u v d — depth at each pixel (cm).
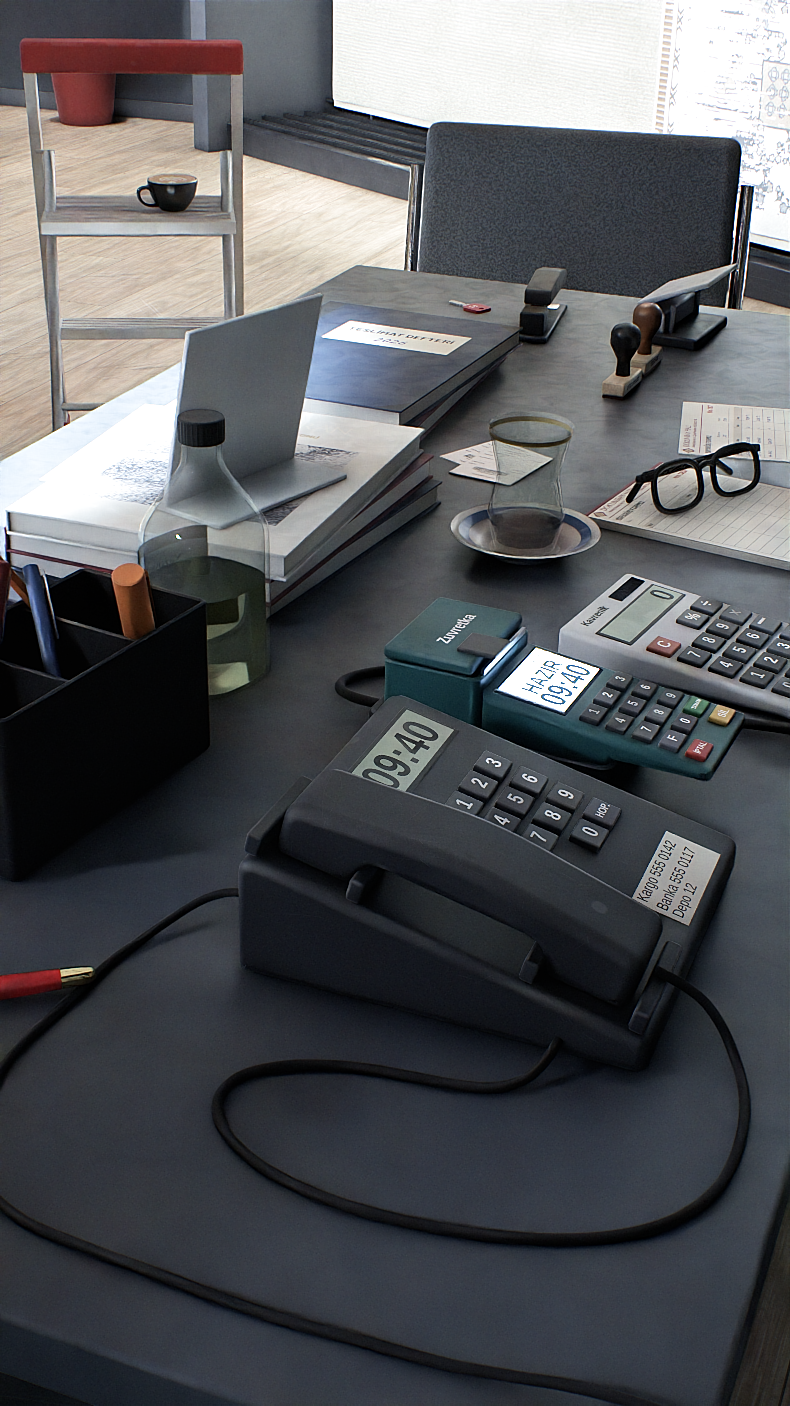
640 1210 72.0
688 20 496.4
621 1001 78.9
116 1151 74.4
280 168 651.2
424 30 641.4
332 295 199.0
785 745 107.4
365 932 81.2
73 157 661.3
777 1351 162.4
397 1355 64.8
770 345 184.8
